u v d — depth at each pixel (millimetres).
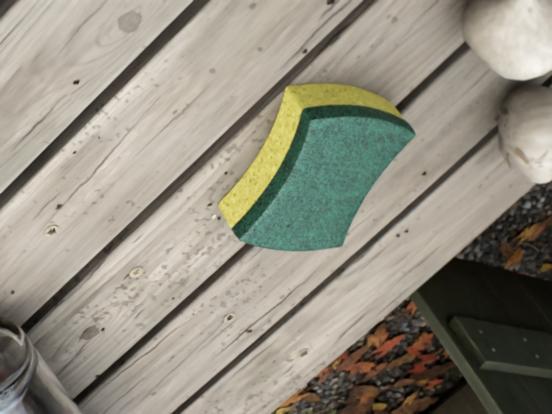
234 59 574
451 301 2047
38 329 659
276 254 688
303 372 783
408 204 701
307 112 584
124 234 638
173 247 652
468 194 716
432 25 606
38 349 671
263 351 750
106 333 682
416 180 688
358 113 593
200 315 702
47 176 584
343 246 705
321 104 590
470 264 2224
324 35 584
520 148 639
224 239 662
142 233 635
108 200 610
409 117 648
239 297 703
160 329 700
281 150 607
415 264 745
